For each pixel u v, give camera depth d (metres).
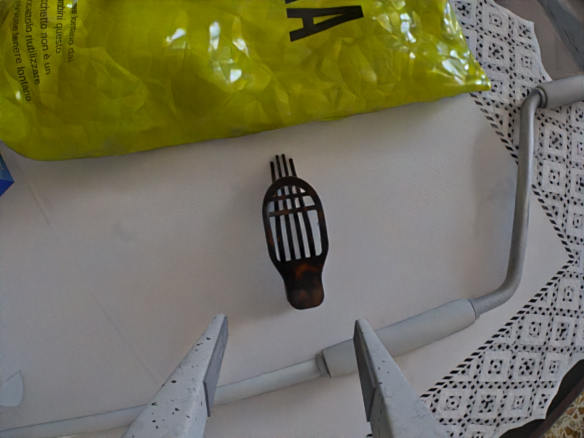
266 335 0.309
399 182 0.321
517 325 0.323
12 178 0.298
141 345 0.302
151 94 0.265
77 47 0.235
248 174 0.313
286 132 0.316
